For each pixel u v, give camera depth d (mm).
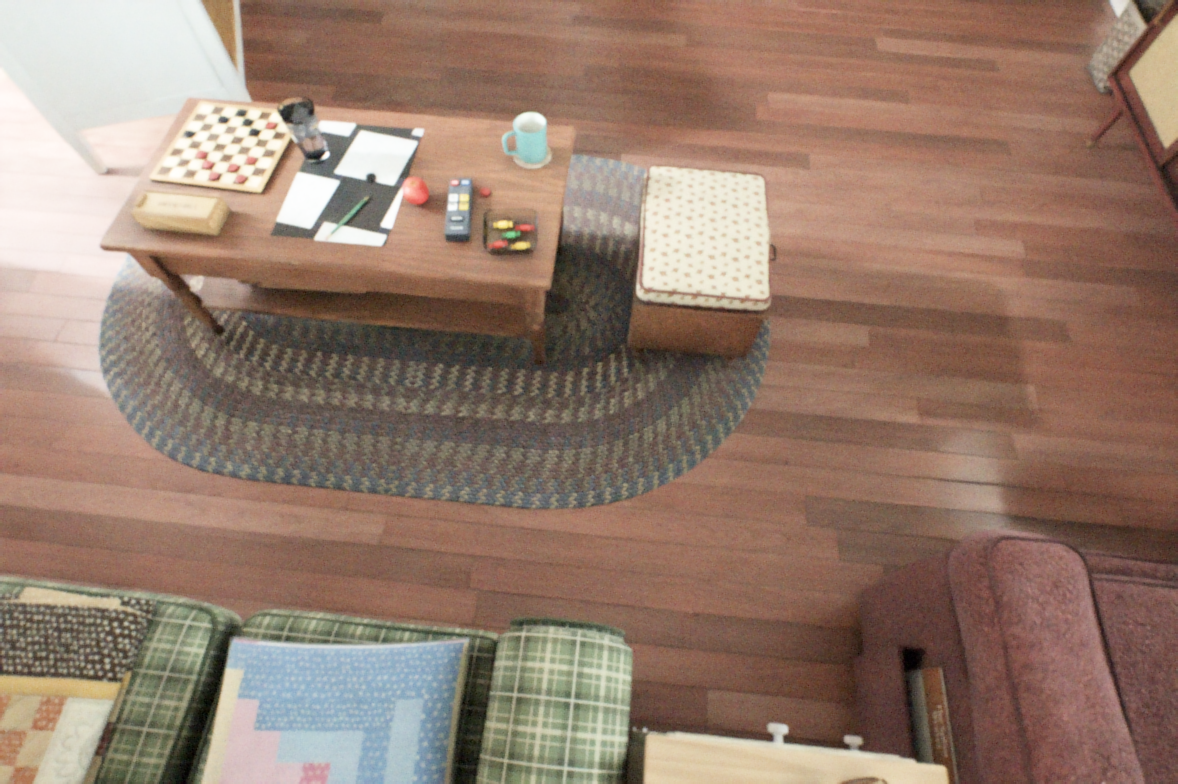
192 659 1083
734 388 1845
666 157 2301
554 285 2012
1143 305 2019
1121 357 1924
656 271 1571
